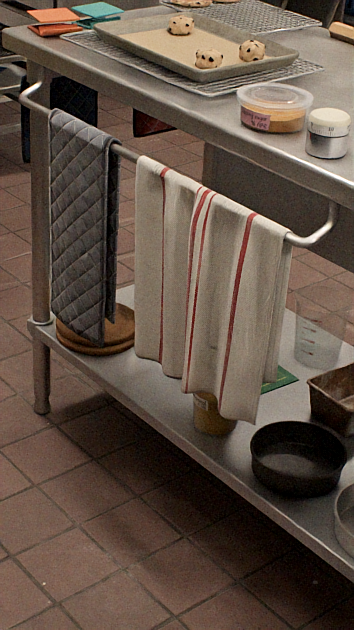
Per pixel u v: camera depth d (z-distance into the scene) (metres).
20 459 2.357
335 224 1.536
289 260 1.577
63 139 1.915
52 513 2.205
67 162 1.924
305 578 2.077
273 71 1.925
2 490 2.261
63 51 1.965
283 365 2.293
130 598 2.006
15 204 3.556
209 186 2.555
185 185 1.688
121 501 2.251
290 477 1.875
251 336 1.664
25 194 3.633
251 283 1.622
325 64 1.982
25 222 3.438
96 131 1.847
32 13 2.065
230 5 2.264
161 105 1.757
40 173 2.207
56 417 2.505
